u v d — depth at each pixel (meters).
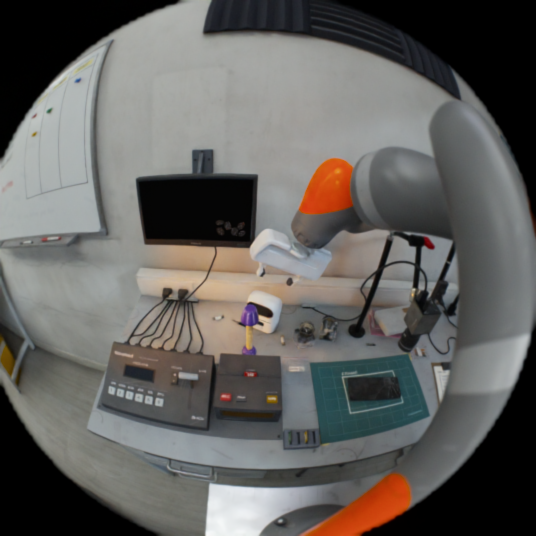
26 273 0.917
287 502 0.352
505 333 0.081
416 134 0.576
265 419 0.509
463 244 0.136
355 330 0.767
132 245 0.827
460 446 0.067
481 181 0.104
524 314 0.066
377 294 0.843
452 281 0.893
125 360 0.559
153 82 0.513
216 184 0.592
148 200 0.612
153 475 0.840
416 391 0.564
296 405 0.566
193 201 0.617
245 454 0.451
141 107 0.558
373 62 0.453
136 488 0.726
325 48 0.450
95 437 0.927
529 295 0.063
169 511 0.646
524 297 0.069
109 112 0.550
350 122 0.588
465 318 0.132
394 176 0.278
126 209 0.749
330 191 0.477
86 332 1.133
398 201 0.288
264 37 0.439
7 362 0.842
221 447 0.462
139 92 0.527
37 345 1.320
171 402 0.508
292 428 0.512
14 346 1.201
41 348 1.328
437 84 0.430
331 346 0.727
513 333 0.073
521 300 0.072
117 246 0.829
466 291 0.134
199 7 0.321
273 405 0.486
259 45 0.458
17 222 0.717
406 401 0.542
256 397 0.501
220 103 0.571
